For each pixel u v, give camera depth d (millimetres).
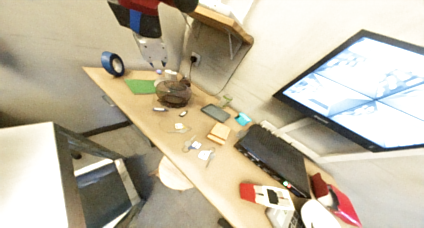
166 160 475
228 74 538
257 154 339
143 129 298
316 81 303
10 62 310
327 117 333
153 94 443
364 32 219
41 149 205
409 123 245
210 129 408
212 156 313
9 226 138
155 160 783
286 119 481
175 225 569
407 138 258
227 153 347
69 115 541
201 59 591
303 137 478
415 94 221
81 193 531
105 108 640
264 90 471
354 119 297
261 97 497
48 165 193
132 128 911
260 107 528
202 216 639
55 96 441
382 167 367
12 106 387
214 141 357
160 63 622
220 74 567
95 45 391
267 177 333
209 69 594
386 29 235
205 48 538
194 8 194
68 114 534
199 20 436
